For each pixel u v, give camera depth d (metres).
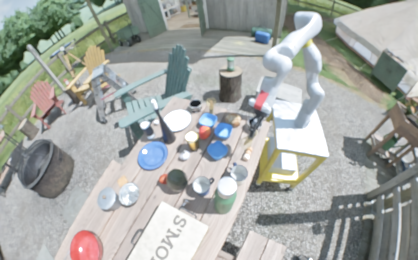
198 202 0.786
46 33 18.189
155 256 0.618
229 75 1.692
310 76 0.585
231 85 1.789
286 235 1.214
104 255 0.753
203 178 0.774
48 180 1.720
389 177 1.027
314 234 1.137
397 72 1.060
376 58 1.614
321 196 1.263
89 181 1.962
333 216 1.143
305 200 1.297
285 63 0.379
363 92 1.656
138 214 0.827
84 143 2.341
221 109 1.026
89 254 0.764
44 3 13.060
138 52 3.643
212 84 2.301
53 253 1.593
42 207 1.976
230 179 0.507
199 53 2.896
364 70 1.900
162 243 0.638
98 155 2.132
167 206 0.707
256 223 1.335
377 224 0.800
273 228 1.274
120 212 0.849
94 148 2.221
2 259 1.705
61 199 1.947
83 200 1.842
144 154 0.984
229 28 3.332
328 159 1.396
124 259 0.725
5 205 2.303
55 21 17.101
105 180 1.355
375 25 1.270
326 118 1.620
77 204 1.836
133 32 3.704
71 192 1.956
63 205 1.891
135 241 0.759
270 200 1.393
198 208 0.772
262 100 0.500
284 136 0.894
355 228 1.006
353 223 1.035
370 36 1.517
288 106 0.991
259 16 2.623
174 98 1.175
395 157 0.964
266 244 0.881
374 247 0.730
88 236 0.793
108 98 2.786
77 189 1.945
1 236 1.953
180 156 0.882
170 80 1.715
